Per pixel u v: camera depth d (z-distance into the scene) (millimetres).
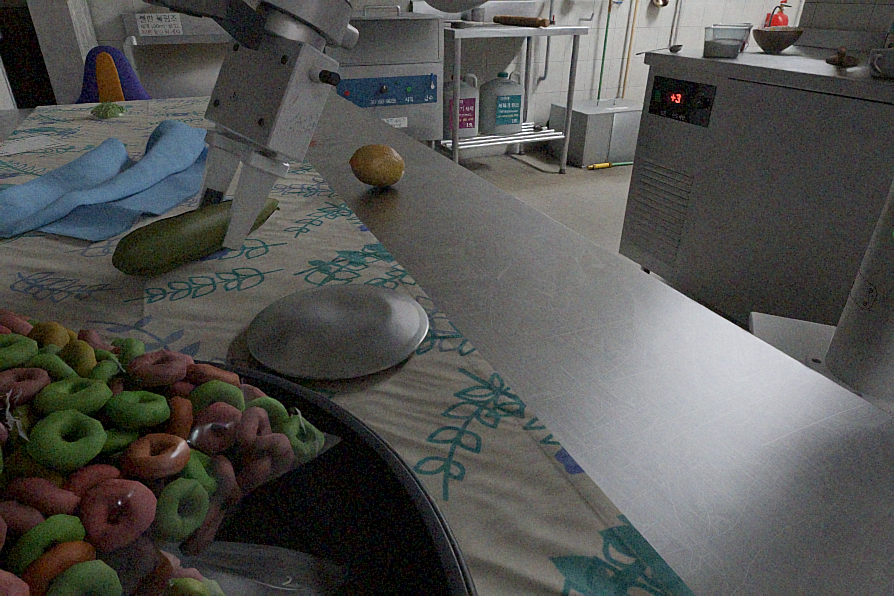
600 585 203
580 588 202
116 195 545
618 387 306
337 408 226
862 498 240
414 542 181
